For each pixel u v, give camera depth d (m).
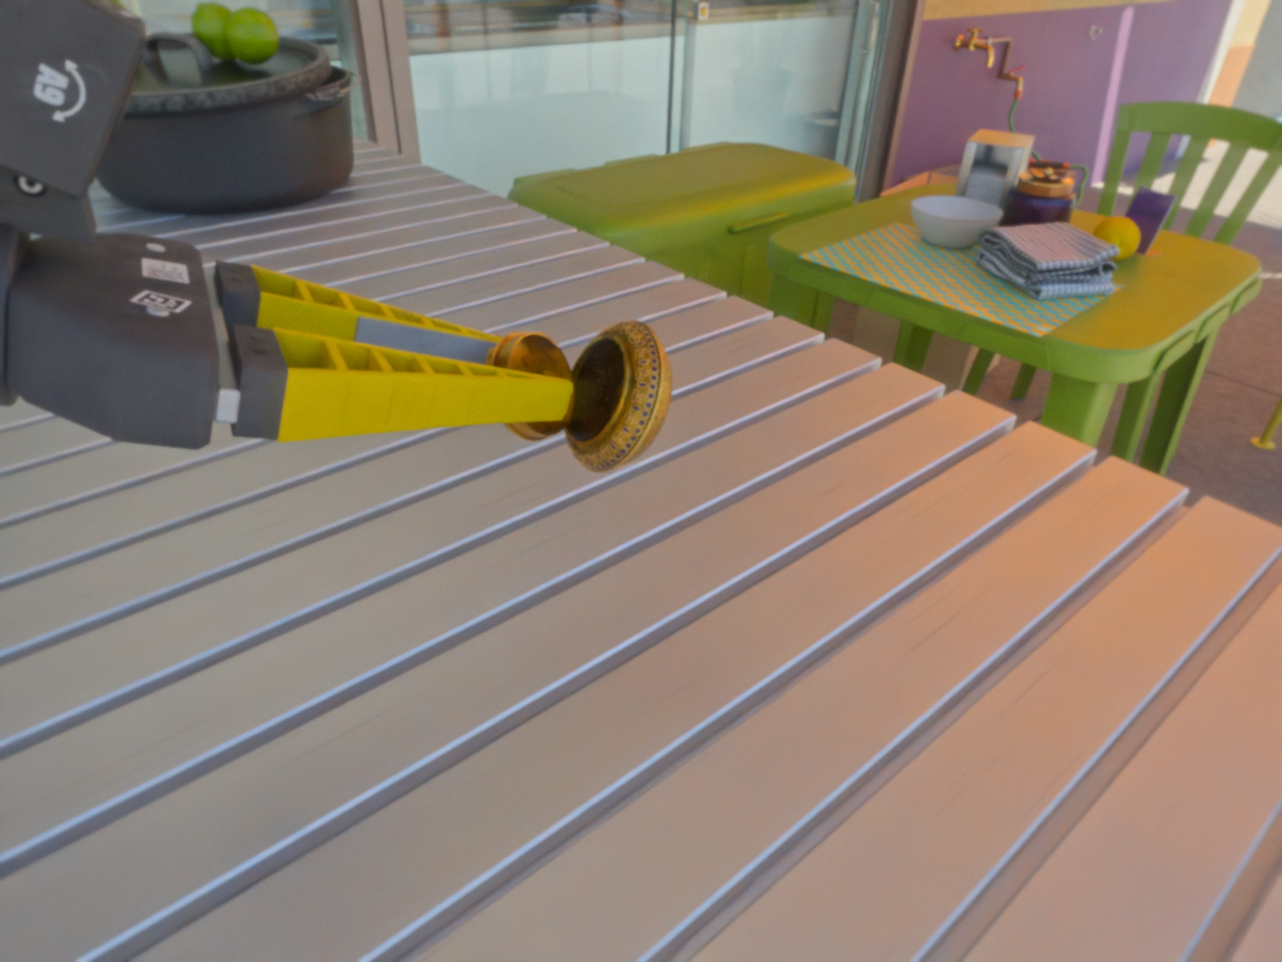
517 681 0.368
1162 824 0.317
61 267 0.243
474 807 0.316
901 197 1.794
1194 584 0.435
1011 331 1.237
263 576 0.421
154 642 0.382
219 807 0.313
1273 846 0.324
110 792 0.317
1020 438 0.554
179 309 0.241
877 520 0.474
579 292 0.748
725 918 0.295
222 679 0.365
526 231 0.887
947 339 2.446
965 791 0.327
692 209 1.987
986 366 2.110
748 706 0.371
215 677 0.366
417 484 0.492
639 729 0.348
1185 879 0.299
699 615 0.421
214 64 0.872
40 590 0.409
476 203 0.967
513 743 0.341
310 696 0.358
